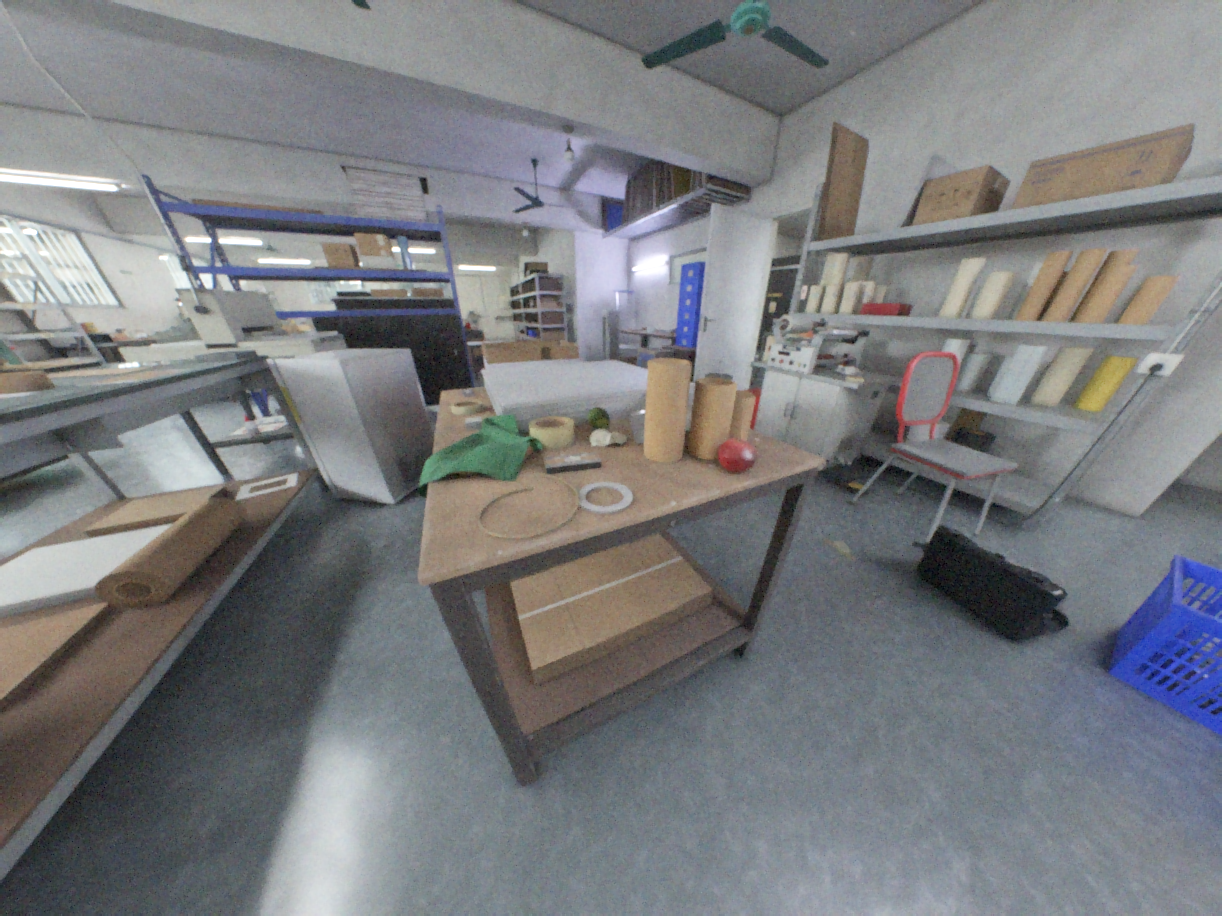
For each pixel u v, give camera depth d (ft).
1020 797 2.285
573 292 21.401
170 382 3.302
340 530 5.212
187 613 3.045
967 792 2.324
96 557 3.517
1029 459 7.097
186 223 17.786
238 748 2.491
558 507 1.633
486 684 1.634
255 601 3.845
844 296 7.704
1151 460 5.627
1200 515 5.979
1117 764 2.445
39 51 7.309
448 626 1.354
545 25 6.951
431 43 6.305
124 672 2.496
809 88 9.017
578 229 19.017
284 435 7.245
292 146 12.211
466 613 1.369
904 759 2.530
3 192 12.325
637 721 2.821
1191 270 4.910
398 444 5.901
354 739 2.602
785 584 4.342
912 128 7.623
